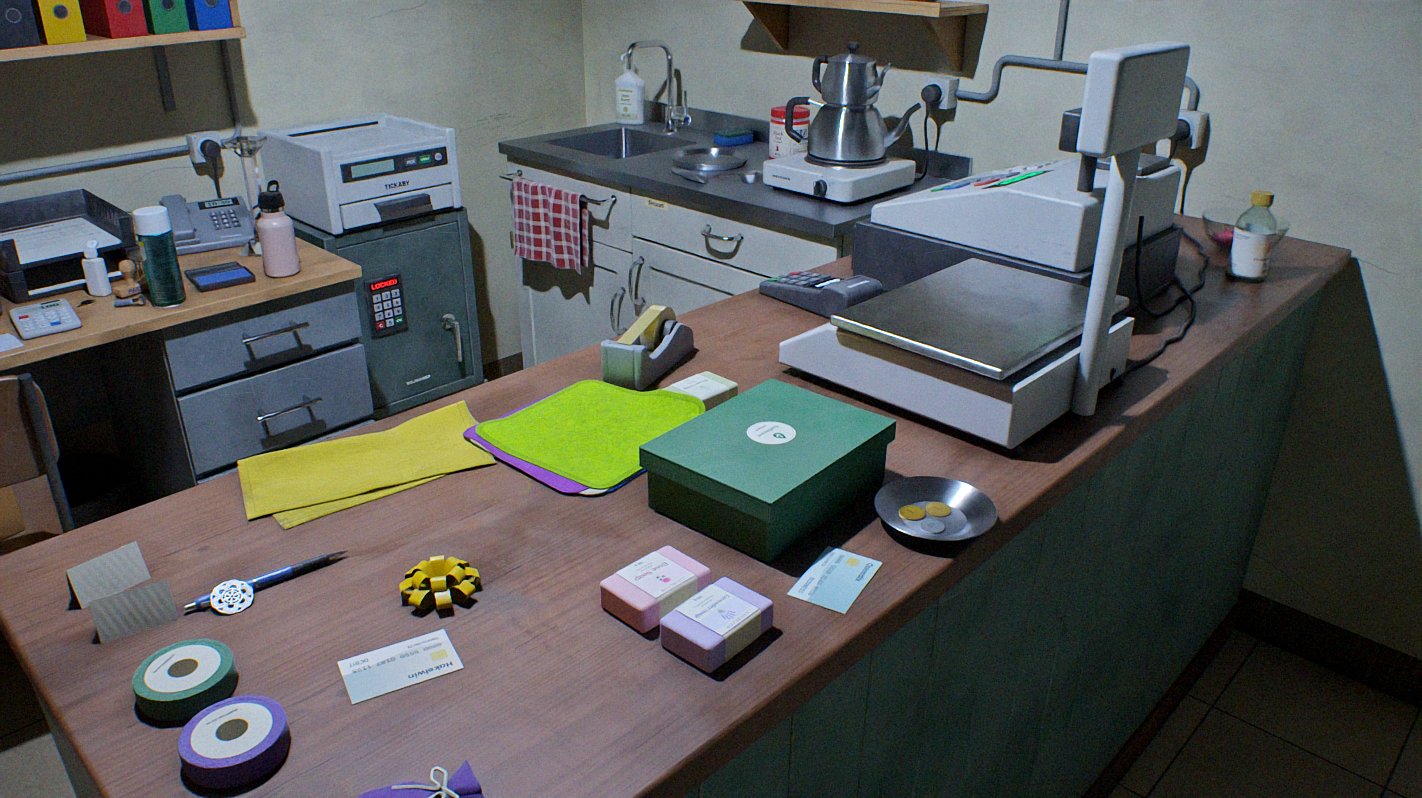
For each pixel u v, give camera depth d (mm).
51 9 1888
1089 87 961
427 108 2847
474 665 783
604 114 3200
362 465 1060
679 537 949
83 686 750
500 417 1163
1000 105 2256
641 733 719
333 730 716
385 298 2518
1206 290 1602
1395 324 1831
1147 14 1973
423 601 850
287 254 2063
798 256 2147
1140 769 1864
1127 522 1382
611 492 1022
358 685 758
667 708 743
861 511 993
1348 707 2007
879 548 935
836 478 956
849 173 2165
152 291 1900
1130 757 1835
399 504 996
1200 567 1805
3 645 2139
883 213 1538
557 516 980
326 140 2523
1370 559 1988
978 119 2304
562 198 2560
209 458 2053
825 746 911
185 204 2284
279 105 2542
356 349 2227
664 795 687
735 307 1506
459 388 2783
